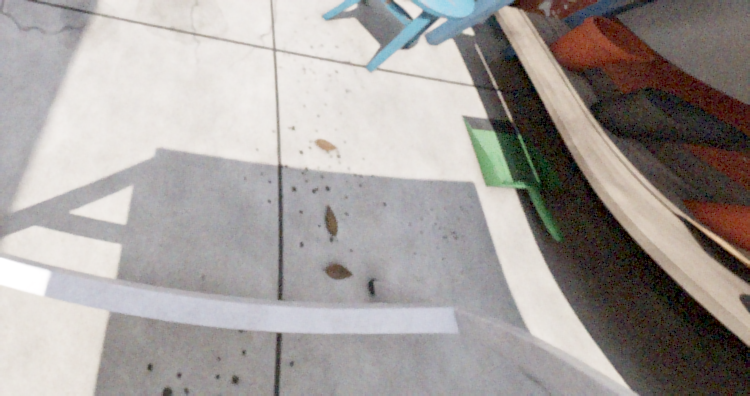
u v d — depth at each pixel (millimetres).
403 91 785
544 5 831
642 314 467
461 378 395
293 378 398
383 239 547
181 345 427
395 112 742
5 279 330
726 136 418
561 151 674
